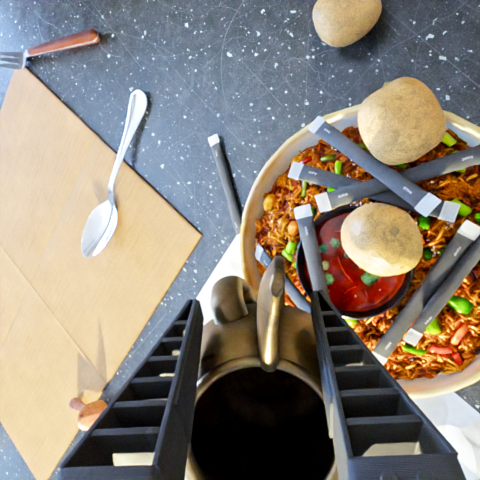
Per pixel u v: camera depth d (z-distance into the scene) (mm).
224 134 396
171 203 436
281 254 313
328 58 339
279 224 304
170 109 427
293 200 301
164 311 454
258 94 374
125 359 492
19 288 587
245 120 383
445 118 249
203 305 425
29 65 539
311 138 303
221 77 393
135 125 445
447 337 256
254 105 377
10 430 630
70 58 498
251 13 371
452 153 241
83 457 112
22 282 582
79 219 509
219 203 405
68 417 553
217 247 411
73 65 496
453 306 251
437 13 297
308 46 347
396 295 261
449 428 315
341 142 268
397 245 218
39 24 522
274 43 362
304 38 348
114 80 464
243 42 378
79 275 517
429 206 225
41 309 564
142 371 136
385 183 244
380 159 245
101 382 513
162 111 433
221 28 388
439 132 230
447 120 249
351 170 280
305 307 271
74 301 527
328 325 154
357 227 225
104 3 462
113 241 481
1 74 573
